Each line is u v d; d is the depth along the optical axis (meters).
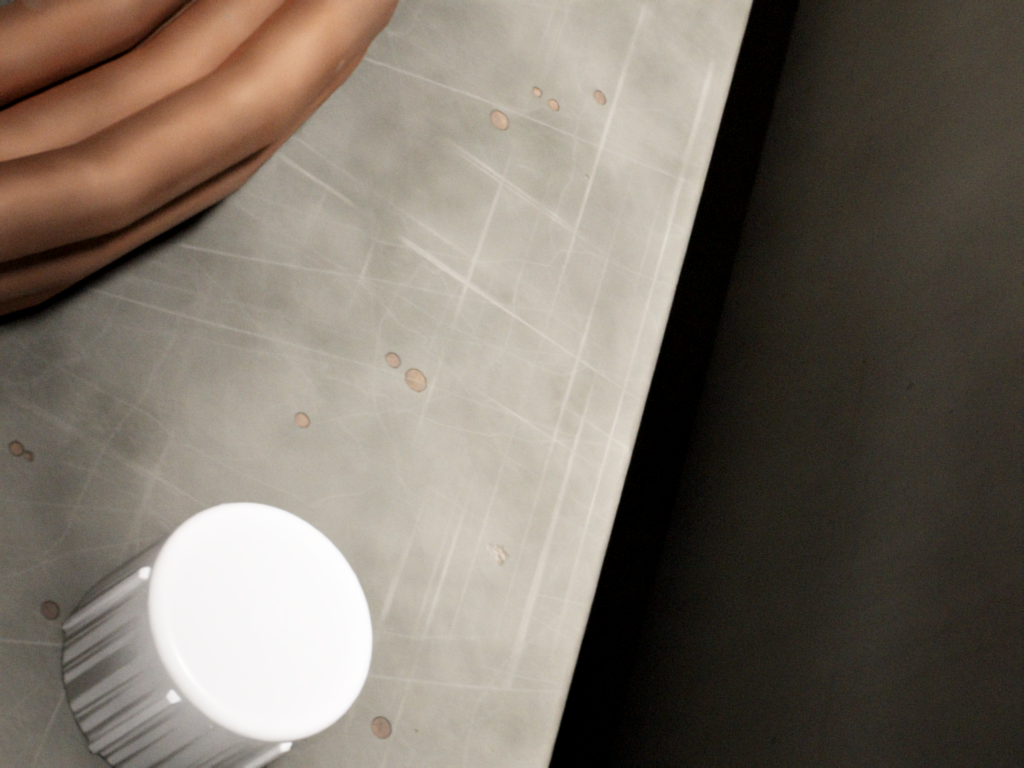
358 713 0.434
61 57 0.413
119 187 0.391
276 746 0.390
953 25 0.882
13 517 0.404
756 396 0.843
